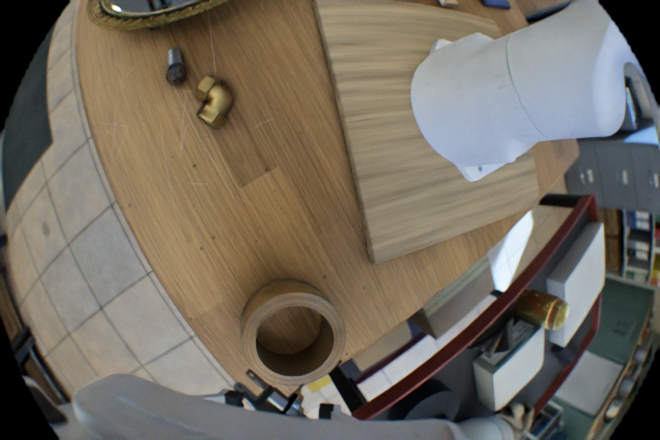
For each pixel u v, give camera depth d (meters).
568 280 0.442
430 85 0.296
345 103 0.302
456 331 1.443
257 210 0.301
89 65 0.217
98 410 0.078
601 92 0.120
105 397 0.094
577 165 1.483
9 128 0.572
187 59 0.260
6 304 0.568
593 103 0.133
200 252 0.288
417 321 1.007
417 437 0.113
